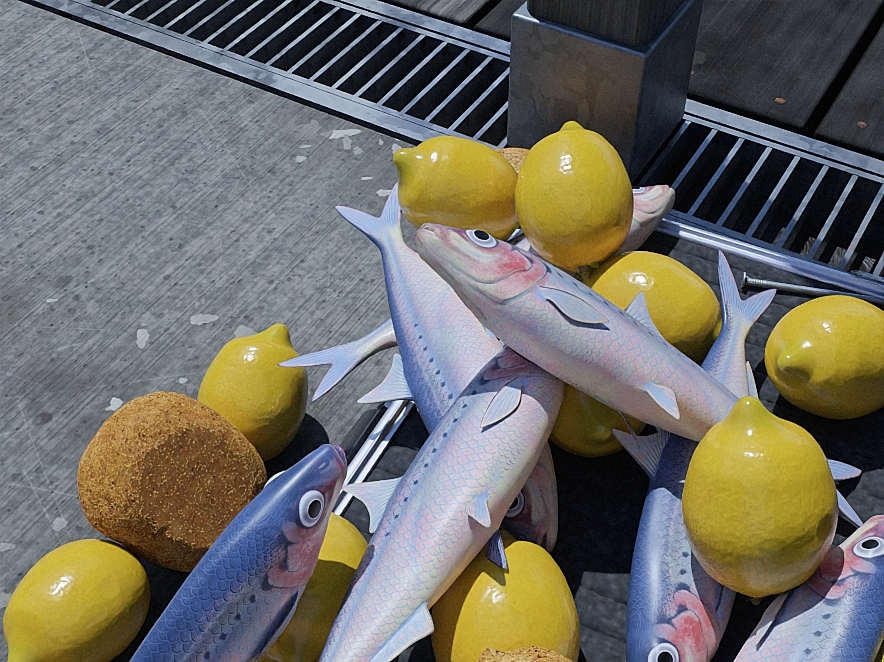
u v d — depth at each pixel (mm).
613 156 586
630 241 639
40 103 902
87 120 887
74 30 974
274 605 424
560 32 770
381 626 427
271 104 899
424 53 979
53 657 533
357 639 425
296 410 638
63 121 886
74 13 994
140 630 589
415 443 574
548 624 446
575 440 527
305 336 729
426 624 428
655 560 483
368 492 491
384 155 855
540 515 499
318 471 428
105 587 545
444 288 589
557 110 813
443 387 546
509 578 453
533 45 788
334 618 453
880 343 543
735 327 574
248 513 421
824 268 652
